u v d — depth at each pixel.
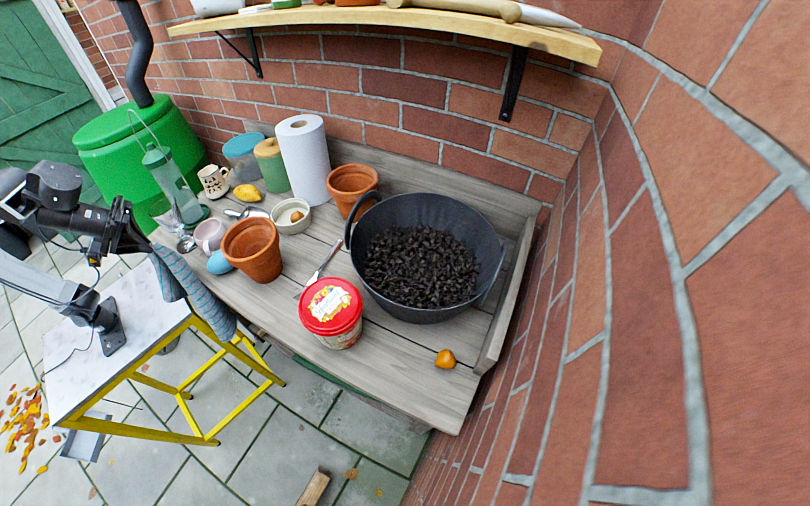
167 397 1.080
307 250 0.673
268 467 0.960
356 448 1.052
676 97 0.165
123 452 0.875
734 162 0.097
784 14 0.071
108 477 0.794
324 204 0.782
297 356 1.091
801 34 0.063
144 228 0.905
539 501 0.151
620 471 0.101
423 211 0.665
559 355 0.254
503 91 0.488
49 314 1.245
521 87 0.466
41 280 0.368
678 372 0.097
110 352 0.491
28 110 1.108
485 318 0.577
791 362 0.051
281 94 0.730
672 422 0.087
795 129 0.065
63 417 0.388
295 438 1.055
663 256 0.143
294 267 0.638
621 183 0.247
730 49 0.106
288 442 1.040
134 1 0.550
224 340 0.650
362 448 1.054
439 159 0.676
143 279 0.644
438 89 0.544
